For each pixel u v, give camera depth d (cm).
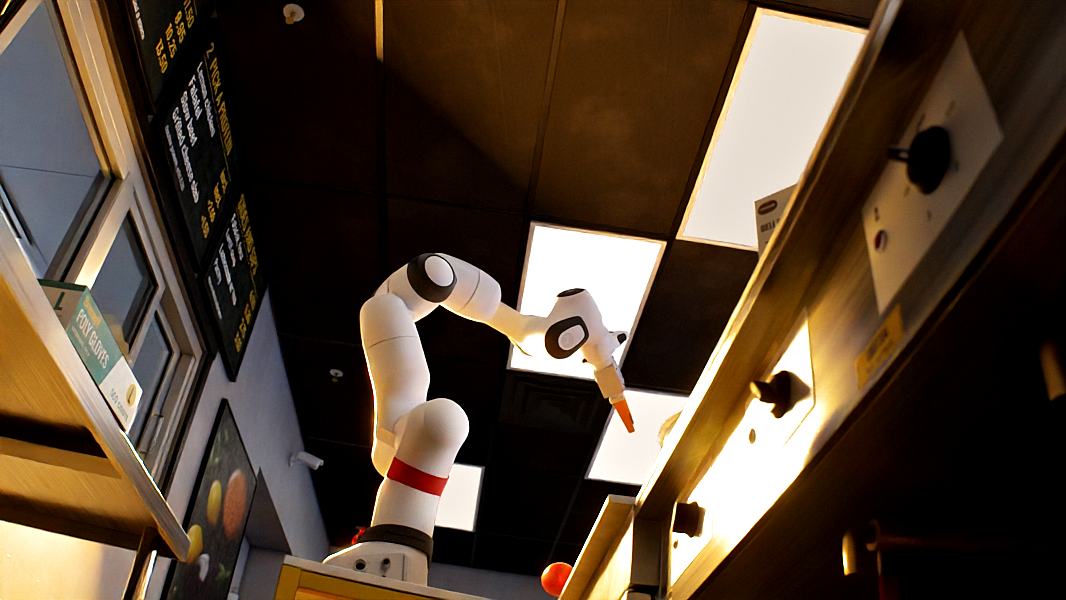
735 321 95.0
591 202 358.9
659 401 476.7
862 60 65.9
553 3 283.5
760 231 102.1
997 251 52.8
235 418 406.6
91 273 243.0
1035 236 51.3
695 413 108.4
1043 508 82.4
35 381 115.4
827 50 282.9
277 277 424.8
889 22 60.8
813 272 84.3
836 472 79.3
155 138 266.5
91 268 240.9
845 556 80.2
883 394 67.7
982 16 54.9
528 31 293.8
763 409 94.0
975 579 100.0
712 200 347.9
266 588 562.7
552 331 198.5
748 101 305.3
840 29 274.8
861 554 79.7
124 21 229.3
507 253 391.0
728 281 389.5
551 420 506.9
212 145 317.0
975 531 88.1
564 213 366.1
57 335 102.9
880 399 68.4
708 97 307.8
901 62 63.2
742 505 96.1
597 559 161.7
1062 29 44.9
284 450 519.6
